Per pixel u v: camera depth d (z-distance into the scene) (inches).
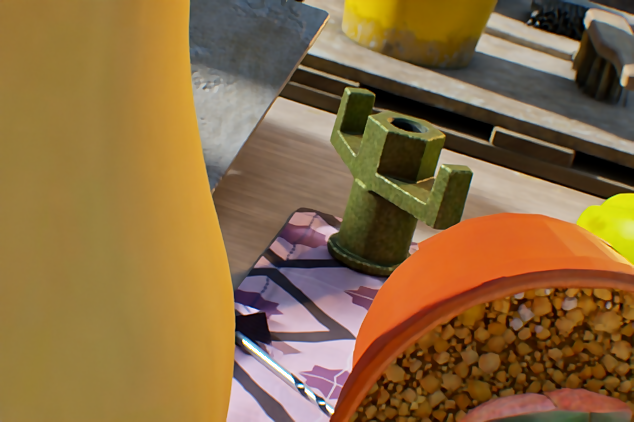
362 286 19.97
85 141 9.79
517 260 12.44
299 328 18.43
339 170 23.67
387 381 12.43
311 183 22.89
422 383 12.39
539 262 12.34
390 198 19.83
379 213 20.13
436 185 19.31
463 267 13.42
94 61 9.76
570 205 24.85
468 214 23.35
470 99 80.54
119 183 10.02
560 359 12.43
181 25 10.59
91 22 9.67
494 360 12.35
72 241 9.76
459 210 19.41
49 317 9.65
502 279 11.78
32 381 9.57
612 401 11.78
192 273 10.68
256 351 17.42
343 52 82.51
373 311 14.59
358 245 20.31
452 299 11.80
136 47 10.02
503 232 14.28
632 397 12.48
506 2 102.36
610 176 80.24
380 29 83.56
